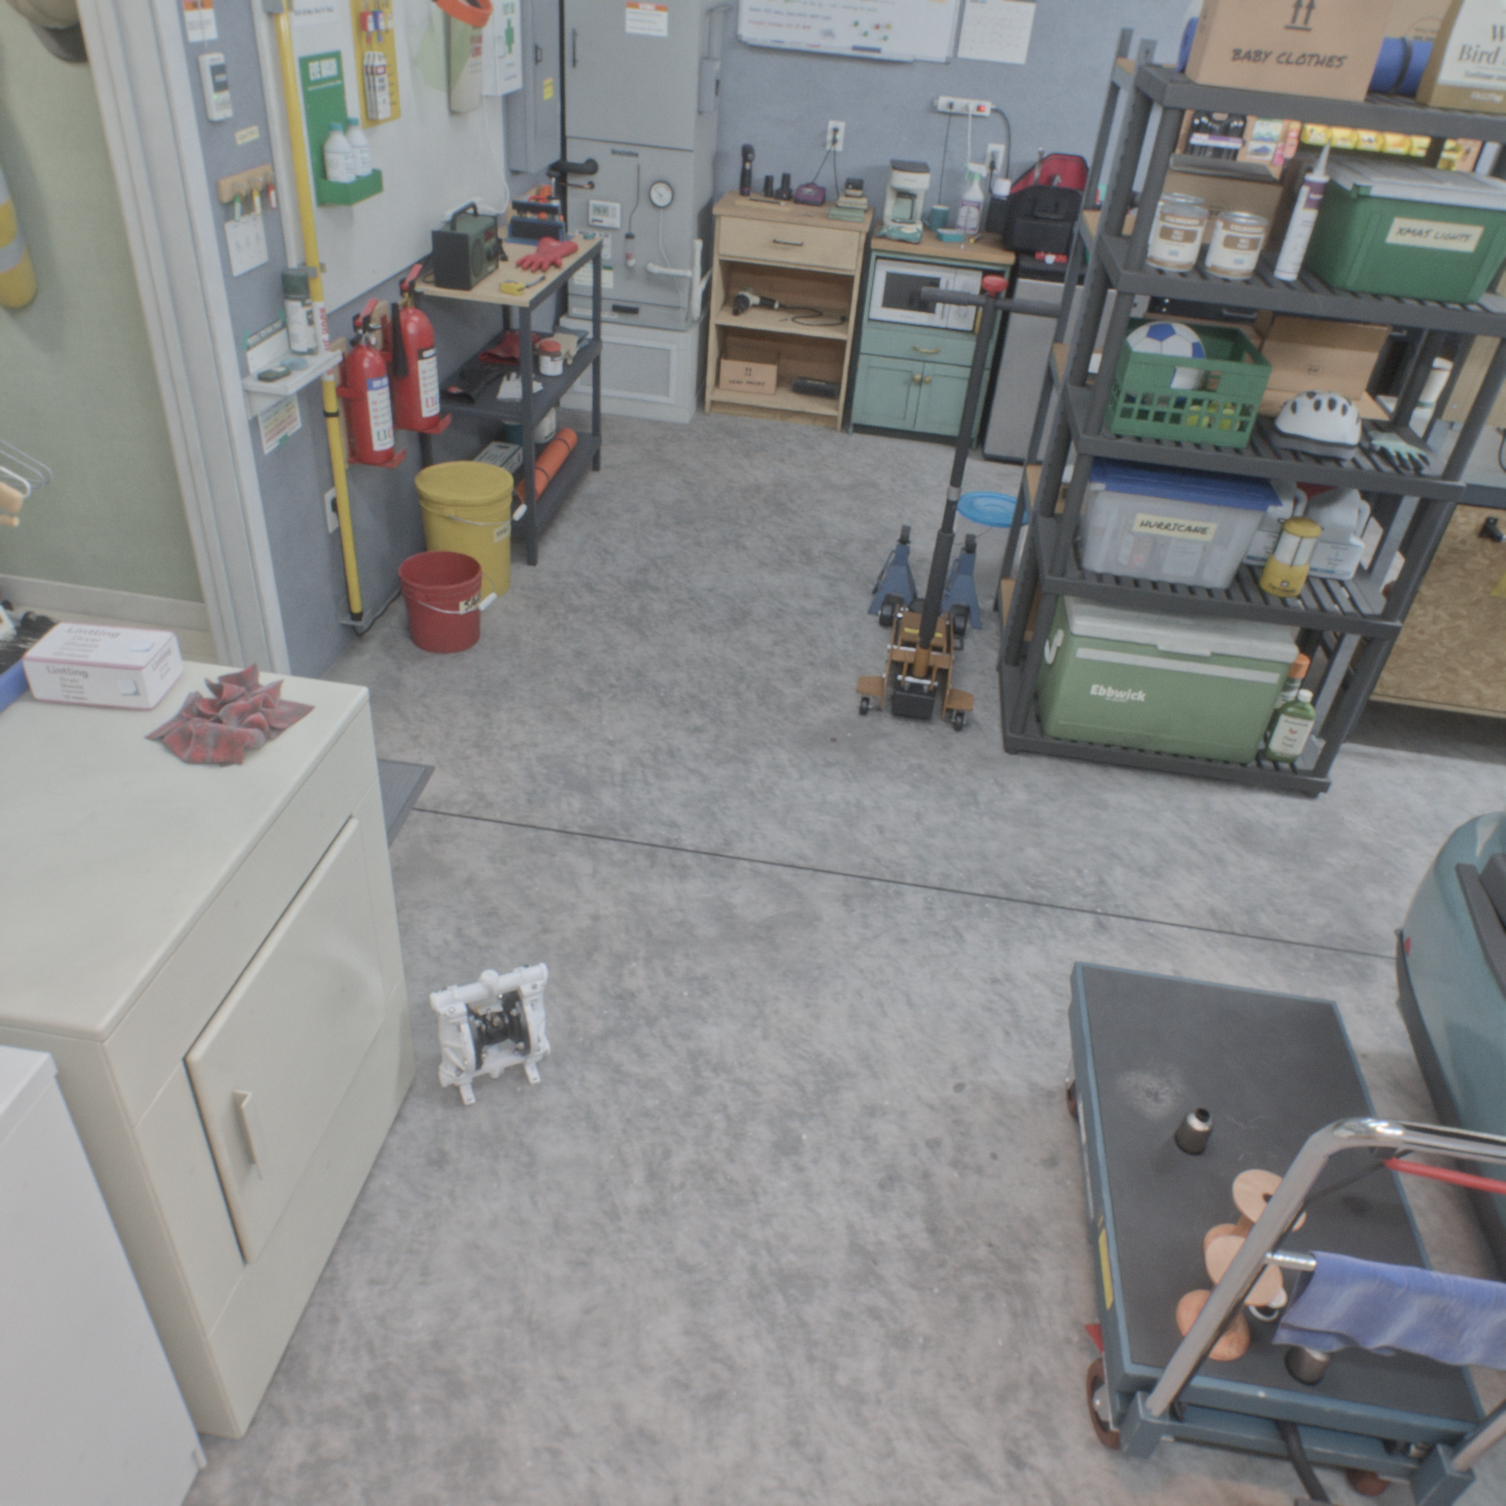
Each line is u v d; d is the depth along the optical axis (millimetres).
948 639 3805
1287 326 3287
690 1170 2186
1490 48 2382
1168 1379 1559
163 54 2314
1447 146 4831
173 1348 1585
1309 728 3285
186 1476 1649
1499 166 2766
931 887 2893
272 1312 1757
